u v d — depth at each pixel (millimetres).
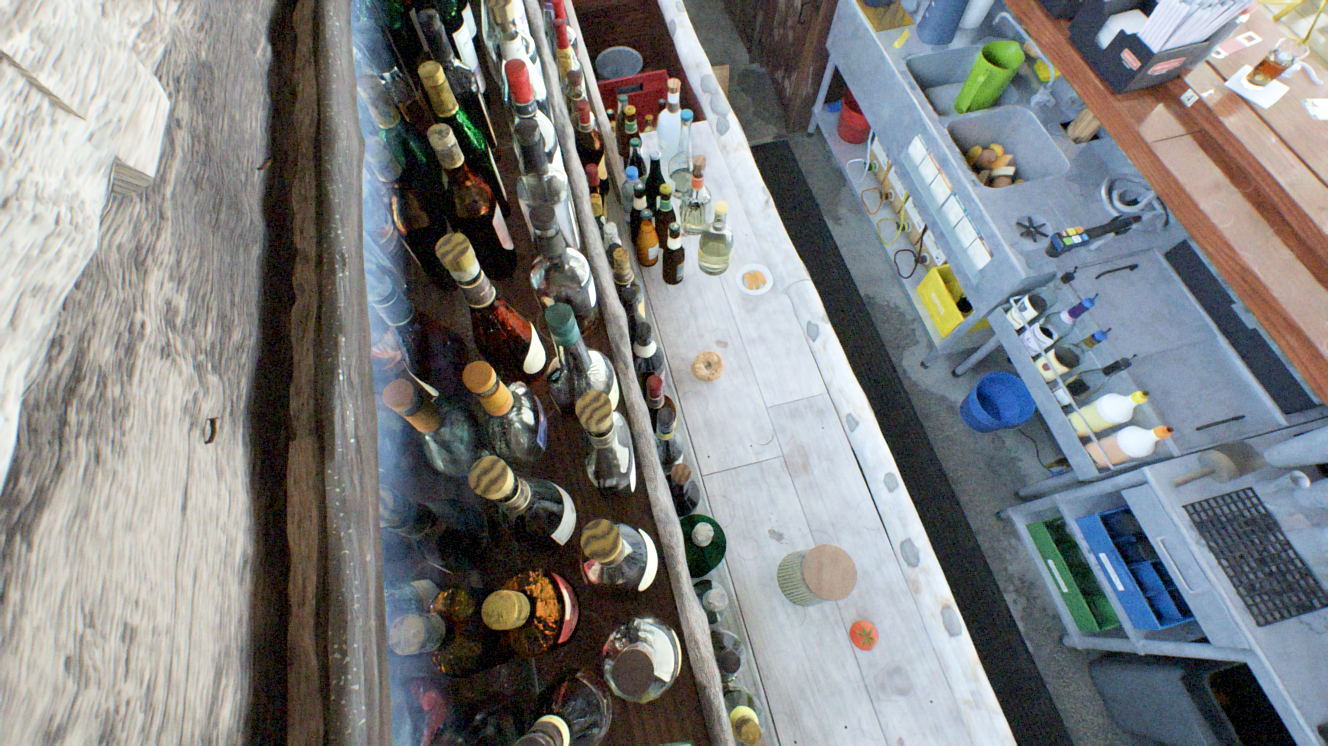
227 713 294
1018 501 2241
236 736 297
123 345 287
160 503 278
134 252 306
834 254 2735
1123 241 1806
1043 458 2309
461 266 609
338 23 547
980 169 2208
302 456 405
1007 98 2130
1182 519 1454
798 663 1200
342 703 308
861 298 2634
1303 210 1382
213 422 323
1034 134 2049
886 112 2262
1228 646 1398
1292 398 1524
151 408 290
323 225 442
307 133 536
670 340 1522
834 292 2648
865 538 1301
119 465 265
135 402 283
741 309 1556
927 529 2203
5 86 226
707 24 3446
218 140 406
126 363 286
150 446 283
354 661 318
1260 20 1660
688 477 1009
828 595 1047
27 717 205
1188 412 1577
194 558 293
